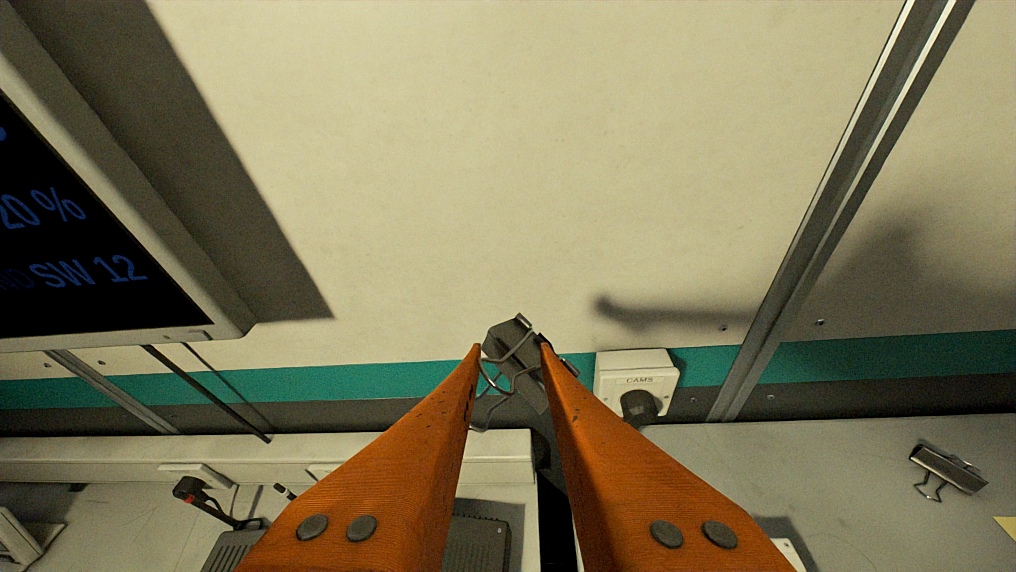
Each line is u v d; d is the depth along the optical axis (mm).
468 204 283
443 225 297
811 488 388
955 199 260
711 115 232
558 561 1005
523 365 169
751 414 462
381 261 326
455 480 87
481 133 247
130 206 205
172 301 251
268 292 359
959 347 362
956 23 192
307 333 398
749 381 411
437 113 240
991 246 283
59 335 286
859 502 370
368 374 445
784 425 449
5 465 593
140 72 231
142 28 215
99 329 276
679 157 251
